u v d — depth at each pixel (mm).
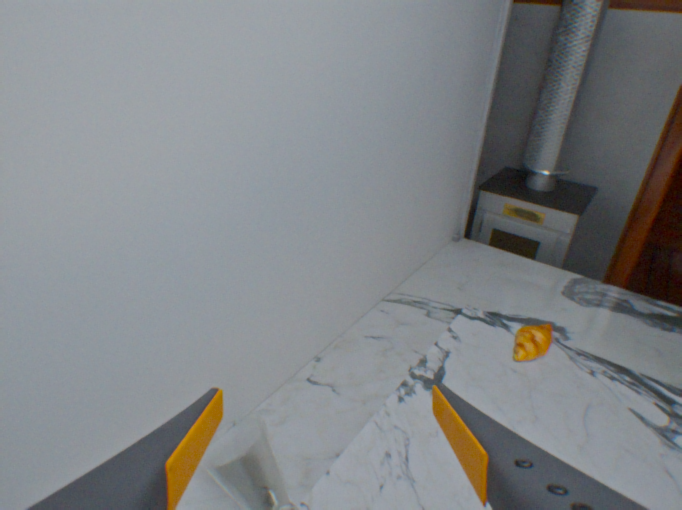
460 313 983
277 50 516
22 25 315
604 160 1339
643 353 905
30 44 322
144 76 398
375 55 680
